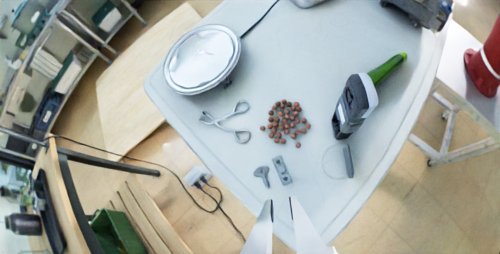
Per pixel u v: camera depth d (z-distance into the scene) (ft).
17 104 3.482
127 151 4.068
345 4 1.412
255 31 1.528
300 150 1.170
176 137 4.260
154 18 6.042
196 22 4.719
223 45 1.428
